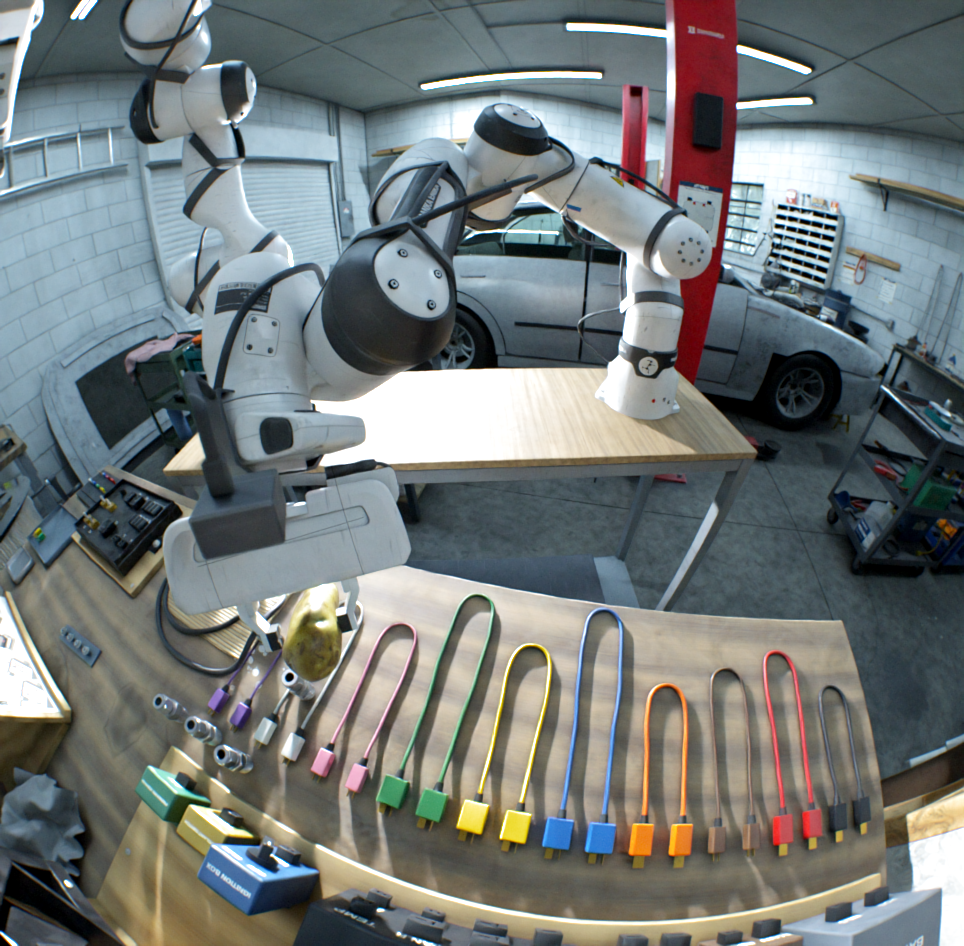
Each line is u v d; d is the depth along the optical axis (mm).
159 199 1936
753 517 1672
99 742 197
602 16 1659
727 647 347
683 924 120
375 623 393
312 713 299
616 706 308
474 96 3832
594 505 1798
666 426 674
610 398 733
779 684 296
